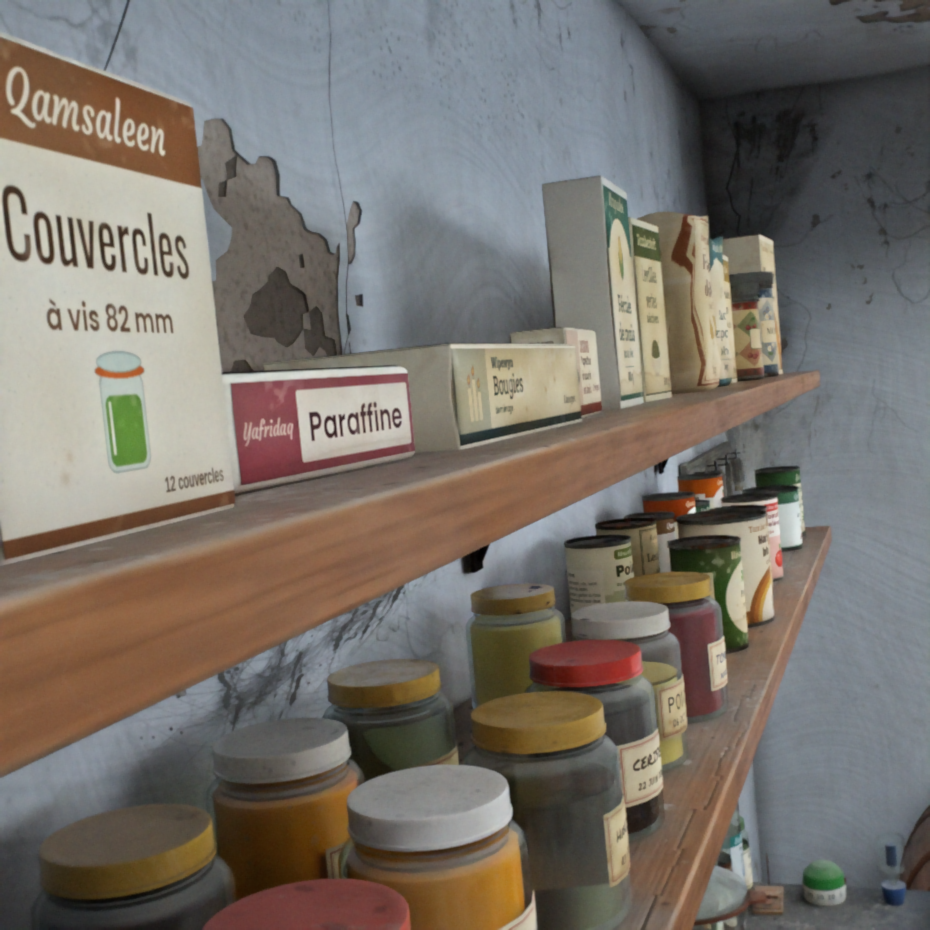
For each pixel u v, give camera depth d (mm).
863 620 2812
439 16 1191
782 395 1370
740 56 2433
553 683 740
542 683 747
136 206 280
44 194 248
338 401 411
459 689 1118
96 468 259
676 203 2425
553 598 1006
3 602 185
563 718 624
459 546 368
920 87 2671
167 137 295
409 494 334
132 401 273
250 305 809
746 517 1331
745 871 2054
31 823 574
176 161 298
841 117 2732
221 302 773
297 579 270
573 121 1663
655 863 705
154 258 286
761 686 1065
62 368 250
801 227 2779
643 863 706
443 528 356
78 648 199
